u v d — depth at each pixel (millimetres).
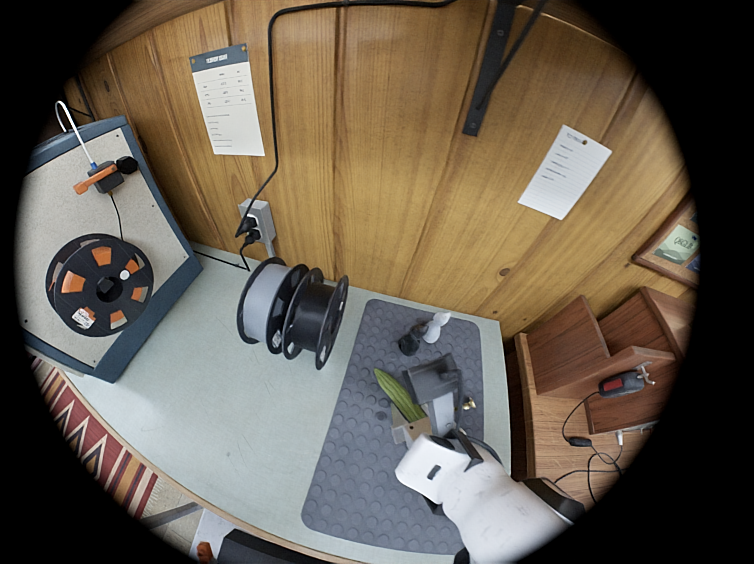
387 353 496
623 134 193
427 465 186
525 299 492
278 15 214
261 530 229
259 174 447
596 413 345
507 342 657
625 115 178
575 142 234
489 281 485
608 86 165
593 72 164
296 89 301
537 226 352
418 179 365
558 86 197
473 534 110
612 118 191
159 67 294
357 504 277
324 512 264
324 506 271
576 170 260
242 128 369
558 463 306
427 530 242
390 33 218
